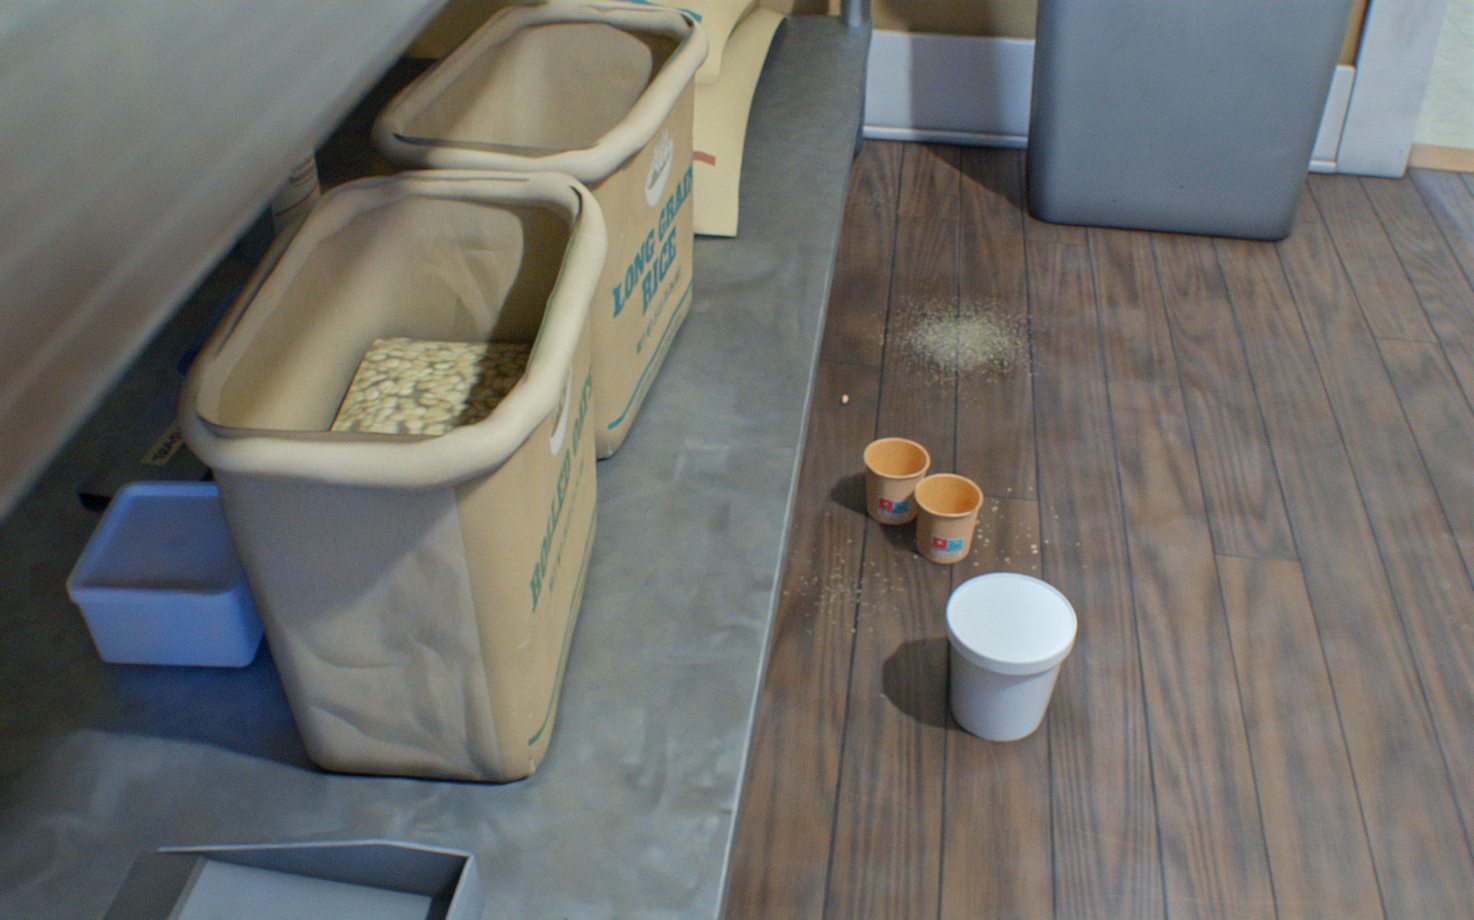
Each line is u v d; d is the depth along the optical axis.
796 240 1.397
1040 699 1.118
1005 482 1.414
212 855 0.790
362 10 0.122
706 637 0.953
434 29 1.357
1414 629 1.243
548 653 0.842
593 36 1.178
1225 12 1.640
